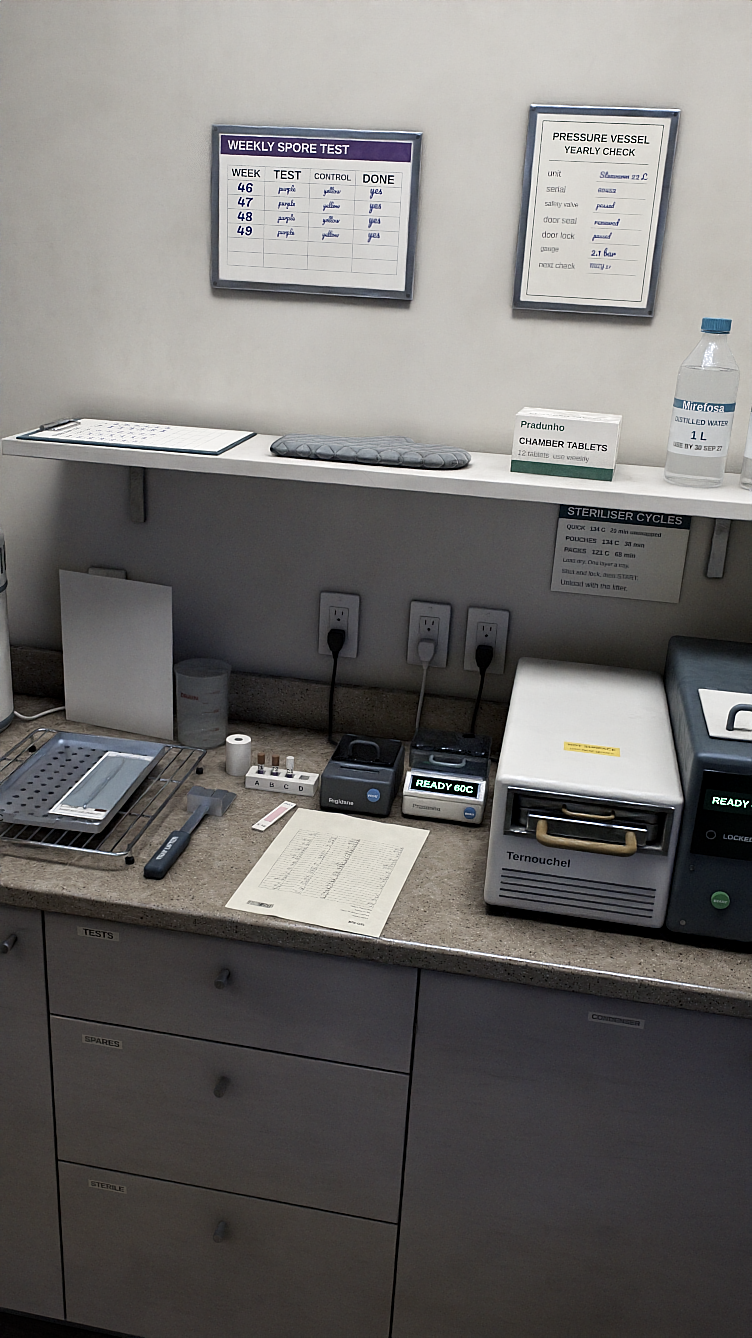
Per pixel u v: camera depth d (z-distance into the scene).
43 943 1.547
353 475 1.631
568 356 1.761
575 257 1.702
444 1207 1.571
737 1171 1.463
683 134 1.631
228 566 1.981
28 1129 1.665
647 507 1.570
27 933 1.545
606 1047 1.436
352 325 1.806
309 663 2.015
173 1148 1.626
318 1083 1.539
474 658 1.945
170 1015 1.547
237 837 1.646
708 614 1.855
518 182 1.692
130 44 1.727
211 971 1.510
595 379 1.765
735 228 1.659
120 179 1.796
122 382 1.906
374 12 1.651
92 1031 1.581
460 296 1.761
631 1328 1.582
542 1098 1.480
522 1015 1.443
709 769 1.356
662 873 1.417
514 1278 1.591
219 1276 1.694
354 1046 1.508
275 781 1.786
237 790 1.789
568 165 1.662
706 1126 1.448
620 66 1.617
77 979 1.555
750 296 1.686
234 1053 1.548
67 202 1.823
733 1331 1.551
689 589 1.848
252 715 2.045
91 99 1.764
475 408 1.814
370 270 1.762
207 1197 1.646
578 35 1.614
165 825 1.669
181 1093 1.589
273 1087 1.556
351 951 1.433
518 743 1.513
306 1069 1.535
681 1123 1.454
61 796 1.665
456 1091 1.502
